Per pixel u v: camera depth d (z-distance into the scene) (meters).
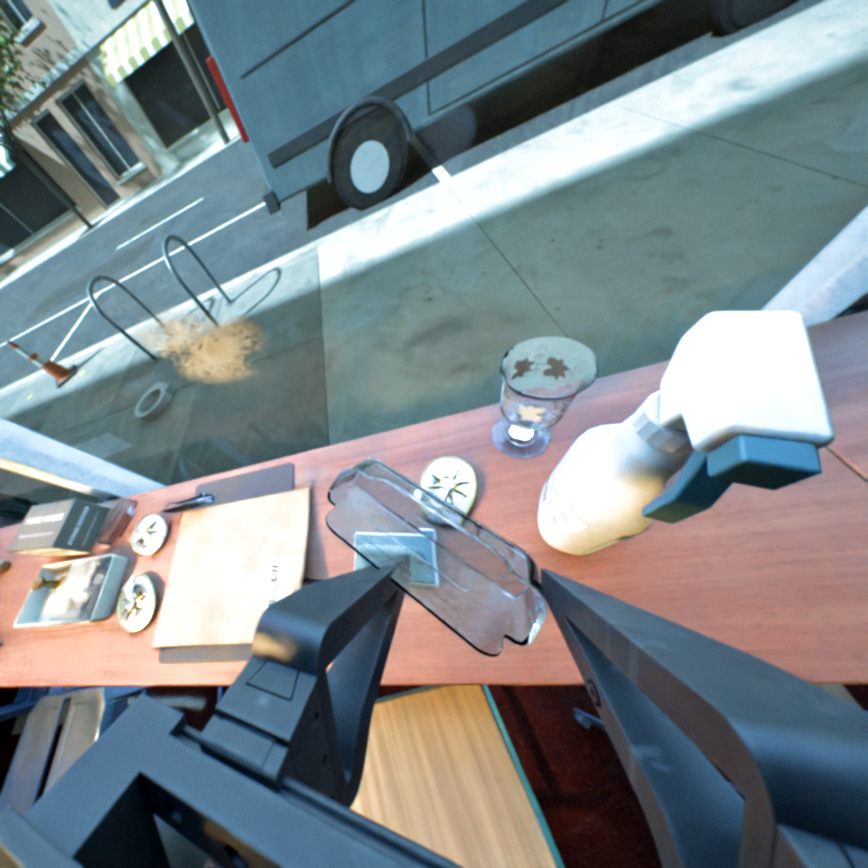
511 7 2.292
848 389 0.307
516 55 2.495
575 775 0.877
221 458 2.151
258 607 0.410
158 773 0.052
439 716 0.355
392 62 2.484
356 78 2.546
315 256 3.243
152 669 0.433
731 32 2.461
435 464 0.421
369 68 2.504
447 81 2.594
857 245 0.348
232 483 0.557
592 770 0.870
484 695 0.350
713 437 0.122
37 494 2.861
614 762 0.863
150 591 0.490
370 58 2.459
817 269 0.384
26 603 0.559
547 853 0.281
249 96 2.594
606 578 0.302
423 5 2.256
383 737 0.364
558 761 0.901
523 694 0.999
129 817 0.050
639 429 0.179
